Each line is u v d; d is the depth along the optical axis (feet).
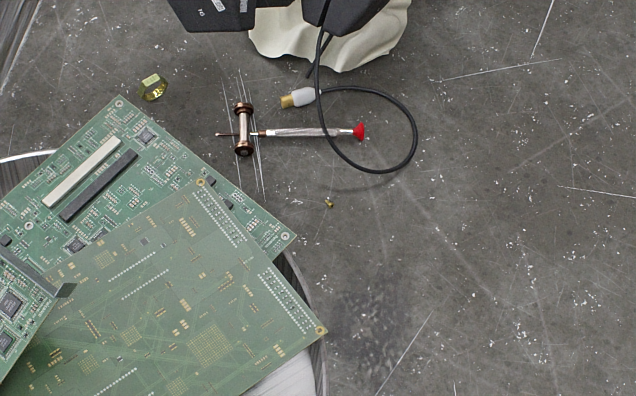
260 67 2.918
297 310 2.248
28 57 2.905
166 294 2.249
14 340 2.043
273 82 2.895
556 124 2.862
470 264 2.650
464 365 2.521
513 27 3.016
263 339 2.214
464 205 2.731
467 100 2.890
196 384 2.156
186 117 2.830
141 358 2.176
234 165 2.764
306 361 2.494
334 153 2.792
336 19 2.562
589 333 2.573
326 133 2.633
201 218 2.346
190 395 2.144
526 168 2.792
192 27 2.534
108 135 2.476
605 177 2.787
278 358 2.196
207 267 2.287
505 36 3.000
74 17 2.976
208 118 2.831
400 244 2.670
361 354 2.523
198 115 2.834
